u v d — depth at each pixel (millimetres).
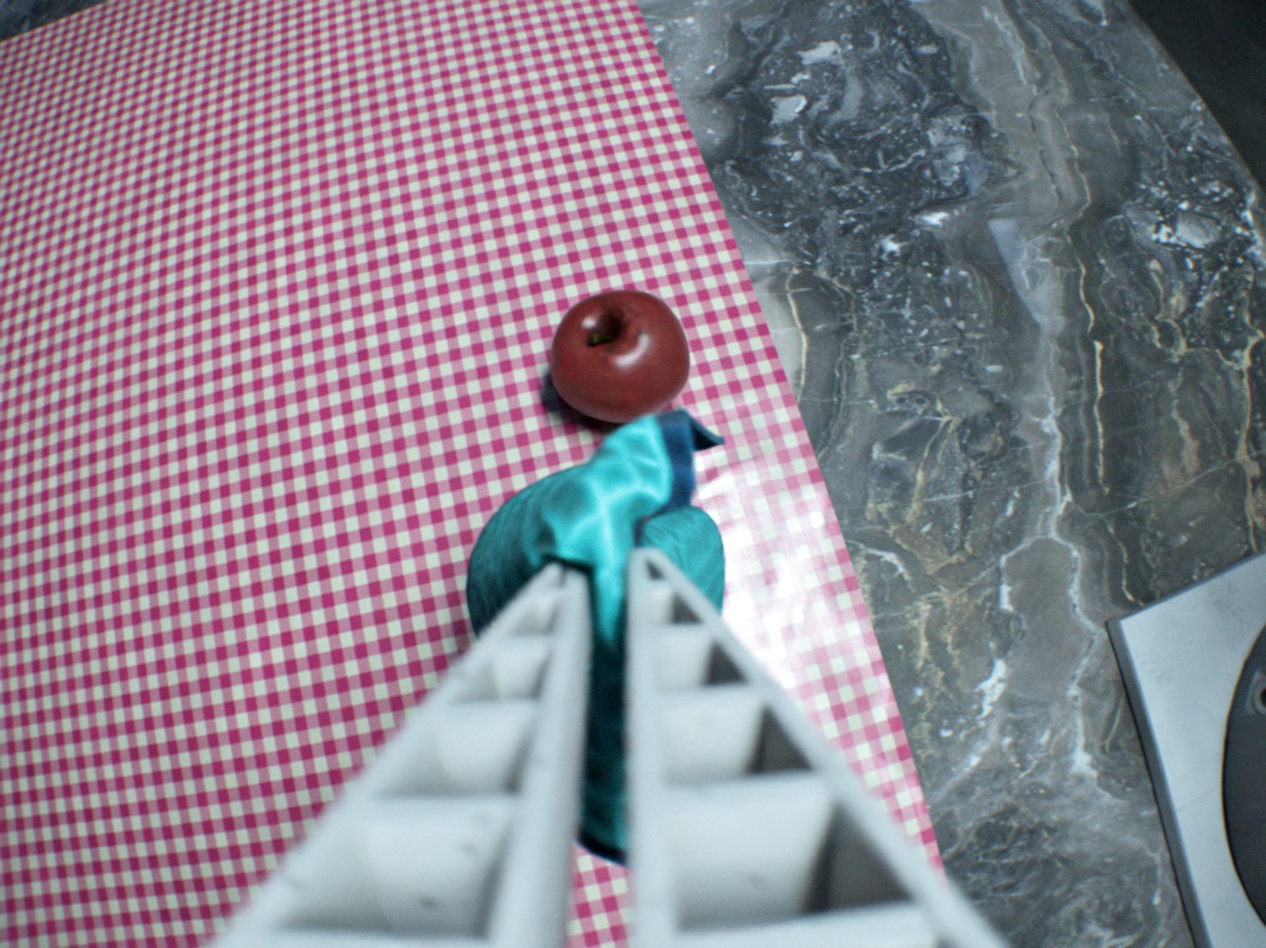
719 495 374
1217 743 316
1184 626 336
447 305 409
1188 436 383
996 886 311
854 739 336
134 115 468
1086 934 301
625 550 99
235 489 376
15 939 297
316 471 379
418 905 50
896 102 458
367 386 394
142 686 343
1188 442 382
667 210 428
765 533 368
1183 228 431
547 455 381
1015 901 308
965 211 430
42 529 369
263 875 315
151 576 361
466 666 72
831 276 415
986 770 330
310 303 411
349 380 395
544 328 404
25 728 333
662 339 332
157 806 323
